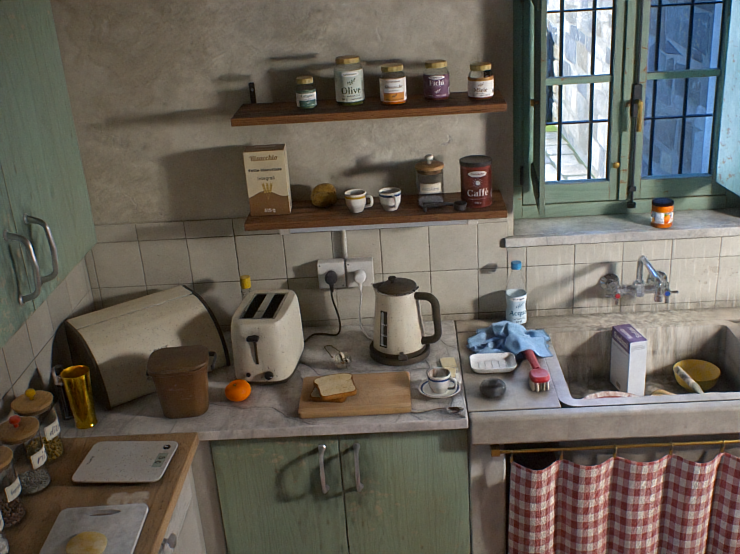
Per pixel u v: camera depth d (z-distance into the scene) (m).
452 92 2.557
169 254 2.755
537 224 2.817
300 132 2.612
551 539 2.452
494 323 2.705
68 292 2.618
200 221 2.712
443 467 2.382
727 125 2.684
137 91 2.567
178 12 2.480
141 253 2.754
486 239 2.728
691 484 2.338
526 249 2.740
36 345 2.380
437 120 2.595
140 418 2.380
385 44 2.512
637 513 2.391
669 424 2.284
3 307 1.580
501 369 2.483
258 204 2.561
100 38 2.509
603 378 2.770
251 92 2.564
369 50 2.518
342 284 2.742
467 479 2.396
